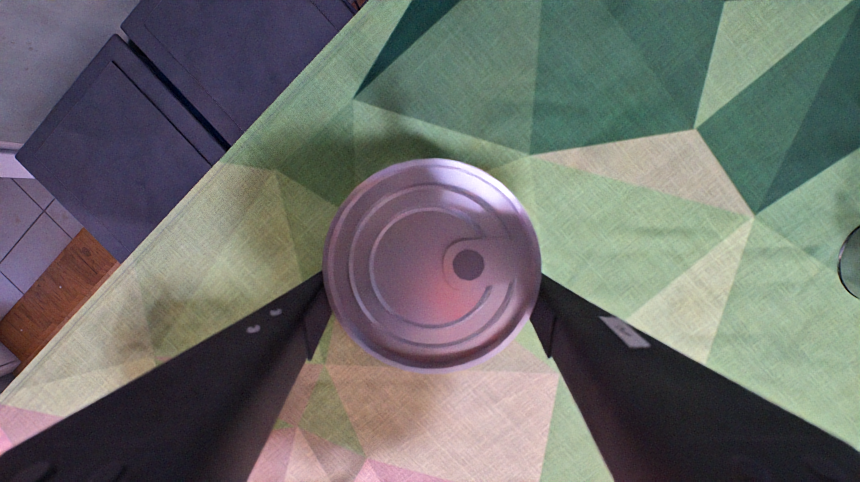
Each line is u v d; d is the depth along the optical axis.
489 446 0.250
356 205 0.121
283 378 0.091
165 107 0.610
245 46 0.584
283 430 0.258
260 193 0.233
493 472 0.253
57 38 0.579
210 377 0.077
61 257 1.217
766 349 0.229
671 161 0.215
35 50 0.570
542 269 0.229
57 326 1.263
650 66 0.208
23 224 1.212
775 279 0.222
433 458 0.254
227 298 0.245
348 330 0.124
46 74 0.610
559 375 0.239
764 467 0.056
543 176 0.220
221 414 0.068
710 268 0.223
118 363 0.258
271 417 0.084
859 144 0.207
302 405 0.254
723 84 0.207
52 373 0.262
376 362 0.246
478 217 0.119
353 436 0.255
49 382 0.264
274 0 0.570
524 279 0.122
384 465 0.258
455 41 0.212
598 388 0.079
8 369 1.265
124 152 0.623
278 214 0.234
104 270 1.217
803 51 0.202
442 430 0.251
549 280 0.128
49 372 0.262
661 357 0.083
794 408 0.233
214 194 0.234
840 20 0.198
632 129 0.213
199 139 0.615
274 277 0.241
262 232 0.236
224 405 0.070
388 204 0.120
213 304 0.246
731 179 0.214
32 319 1.259
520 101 0.215
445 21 0.210
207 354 0.085
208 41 0.586
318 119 0.223
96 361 0.259
